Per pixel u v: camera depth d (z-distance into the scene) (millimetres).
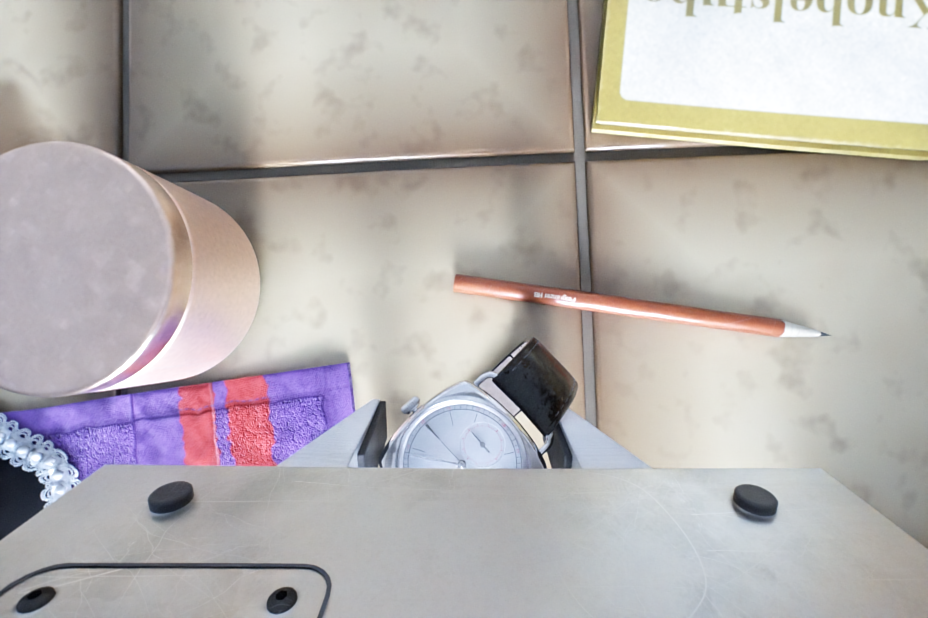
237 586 55
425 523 66
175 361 148
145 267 129
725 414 177
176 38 196
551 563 59
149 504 67
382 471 78
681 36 175
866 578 57
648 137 184
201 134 193
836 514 68
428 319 184
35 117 198
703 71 174
